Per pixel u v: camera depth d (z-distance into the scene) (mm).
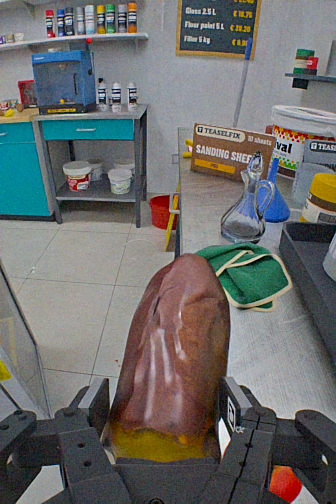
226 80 1978
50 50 1520
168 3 1677
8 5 1610
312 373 283
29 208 2136
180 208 616
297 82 1173
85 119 1696
